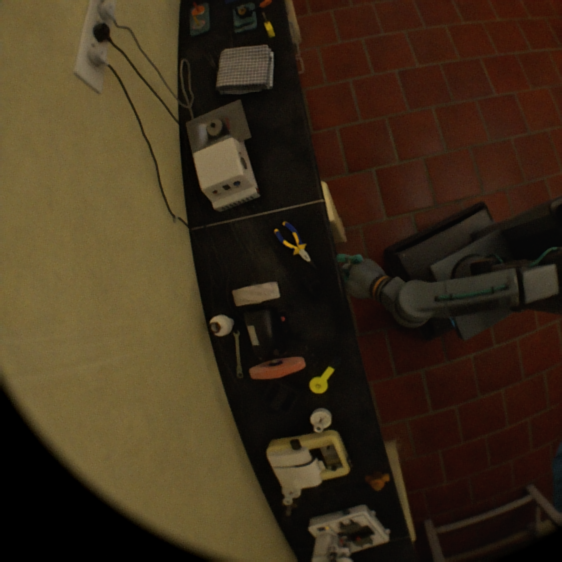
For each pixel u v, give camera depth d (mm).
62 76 520
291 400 924
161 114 1007
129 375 532
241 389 932
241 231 1050
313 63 2082
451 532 1350
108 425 402
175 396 662
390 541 764
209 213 1064
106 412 415
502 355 1665
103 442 365
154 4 1012
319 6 2190
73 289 463
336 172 1921
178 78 1182
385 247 1824
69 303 440
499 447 1518
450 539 1330
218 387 900
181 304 866
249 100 1151
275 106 1143
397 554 741
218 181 938
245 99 1152
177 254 931
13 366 260
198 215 1063
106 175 657
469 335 1147
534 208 1041
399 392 1637
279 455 763
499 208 1857
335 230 1293
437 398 1621
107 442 374
